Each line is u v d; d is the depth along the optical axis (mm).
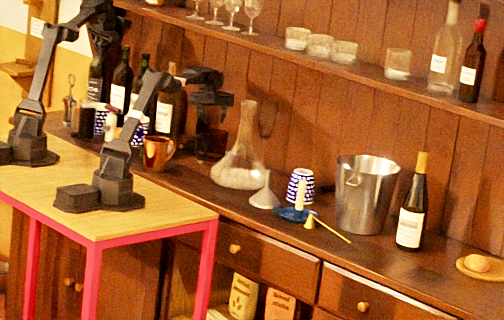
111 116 4682
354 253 3957
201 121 4879
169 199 4170
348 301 3935
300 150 4574
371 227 4113
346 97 4412
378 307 3861
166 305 4515
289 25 4537
